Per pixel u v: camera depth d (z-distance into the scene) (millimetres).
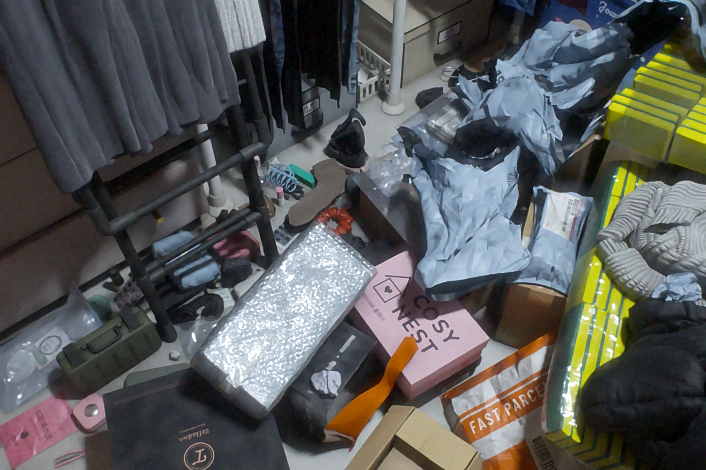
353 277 1326
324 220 1731
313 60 1652
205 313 1595
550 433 1133
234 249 1644
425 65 2060
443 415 1445
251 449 1213
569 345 1181
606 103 1351
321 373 1245
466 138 1589
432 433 1276
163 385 1281
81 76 1023
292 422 1437
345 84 1670
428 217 1370
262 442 1219
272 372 1192
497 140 1589
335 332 1333
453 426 1420
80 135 1058
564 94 1433
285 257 1615
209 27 1112
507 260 1304
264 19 1346
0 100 1163
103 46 1003
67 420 1435
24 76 950
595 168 1703
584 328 1186
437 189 1403
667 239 1175
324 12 1505
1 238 1354
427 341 1353
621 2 1737
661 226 1215
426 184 1418
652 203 1259
